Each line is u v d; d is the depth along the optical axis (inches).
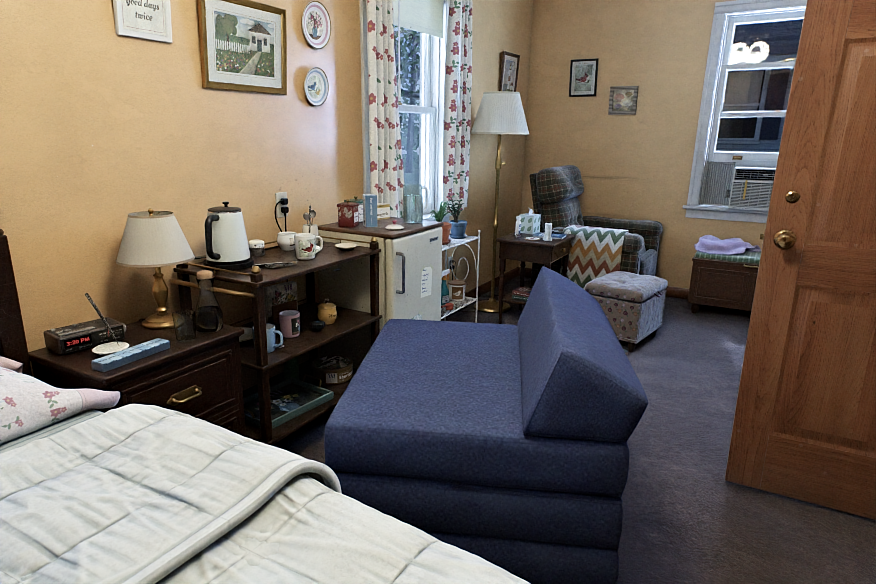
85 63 75.15
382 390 74.41
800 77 74.80
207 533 38.93
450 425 65.94
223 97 93.43
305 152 110.95
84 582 35.01
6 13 67.45
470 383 76.87
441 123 154.27
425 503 66.88
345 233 109.19
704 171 180.09
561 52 191.42
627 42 181.30
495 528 66.75
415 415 68.08
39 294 74.29
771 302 81.86
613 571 66.47
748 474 88.53
